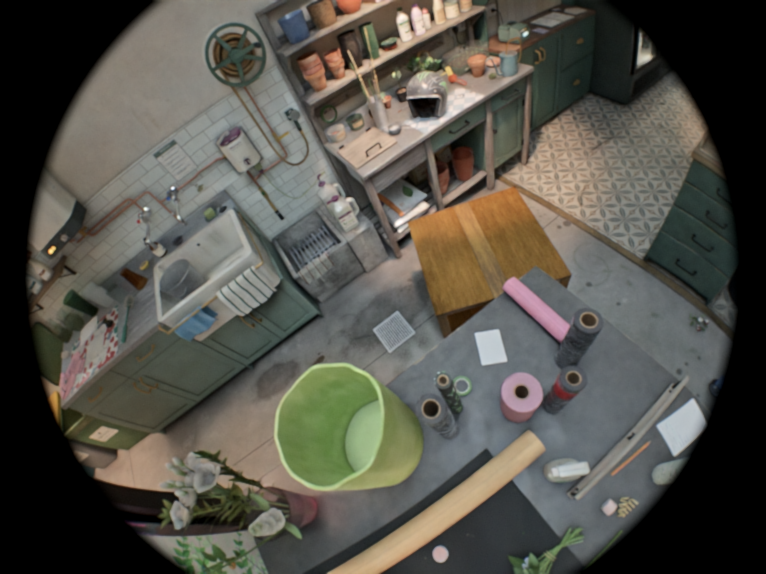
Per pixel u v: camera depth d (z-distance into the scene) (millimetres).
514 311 1072
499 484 759
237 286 1649
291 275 2289
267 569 832
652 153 2298
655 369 829
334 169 2382
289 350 2321
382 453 610
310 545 849
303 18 1495
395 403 735
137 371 1728
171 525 788
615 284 1850
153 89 1461
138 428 2003
